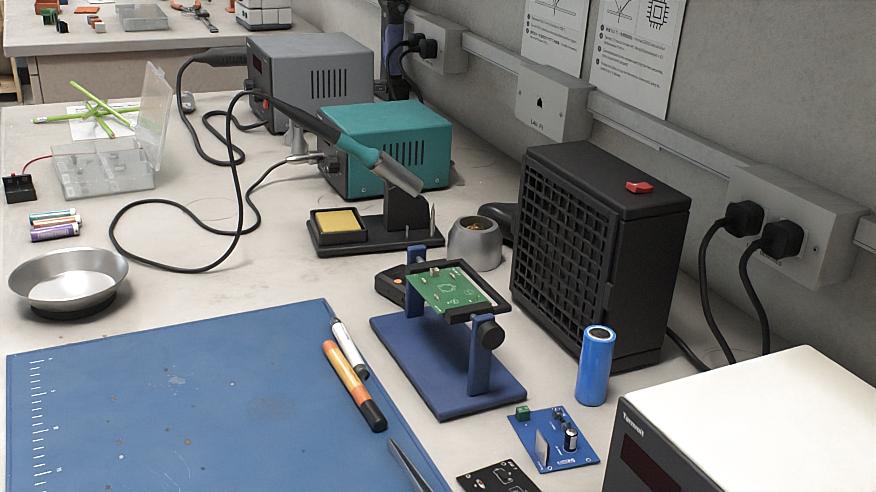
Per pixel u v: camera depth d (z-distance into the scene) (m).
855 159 0.699
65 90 1.796
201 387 0.679
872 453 0.478
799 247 0.707
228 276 0.856
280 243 0.931
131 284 0.830
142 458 0.598
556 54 1.081
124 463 0.593
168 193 1.044
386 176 0.913
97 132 1.237
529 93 1.075
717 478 0.453
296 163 1.085
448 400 0.665
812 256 0.699
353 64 1.269
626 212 0.646
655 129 0.904
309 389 0.684
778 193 0.722
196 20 2.017
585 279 0.703
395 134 1.029
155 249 0.902
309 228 0.946
